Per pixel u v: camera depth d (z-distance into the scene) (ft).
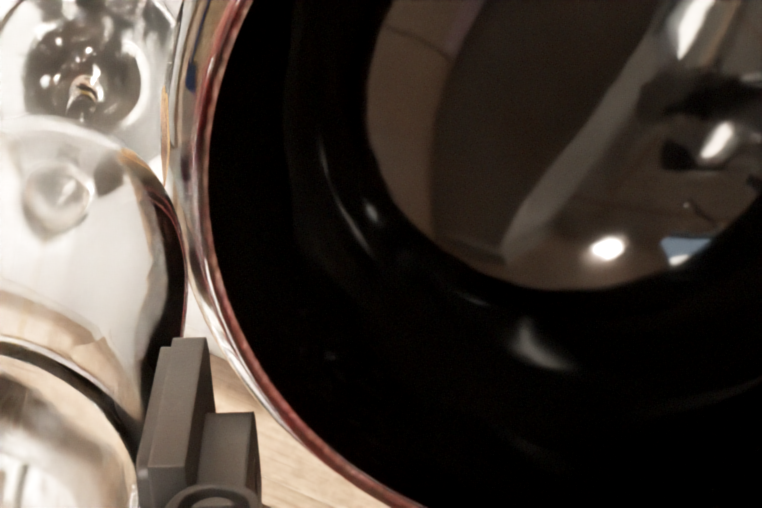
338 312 1.269
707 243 1.273
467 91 1.320
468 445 1.220
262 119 1.259
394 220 1.321
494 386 1.266
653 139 1.298
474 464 1.202
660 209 1.296
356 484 1.072
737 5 1.241
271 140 1.268
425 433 1.220
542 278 1.314
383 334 1.277
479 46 1.309
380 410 1.223
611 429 1.226
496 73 1.315
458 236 1.326
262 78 1.251
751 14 1.238
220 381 1.428
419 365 1.269
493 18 1.299
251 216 1.240
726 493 1.129
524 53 1.308
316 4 1.262
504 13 1.297
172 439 0.692
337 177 1.307
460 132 1.327
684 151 1.288
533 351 1.286
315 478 1.436
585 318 1.293
